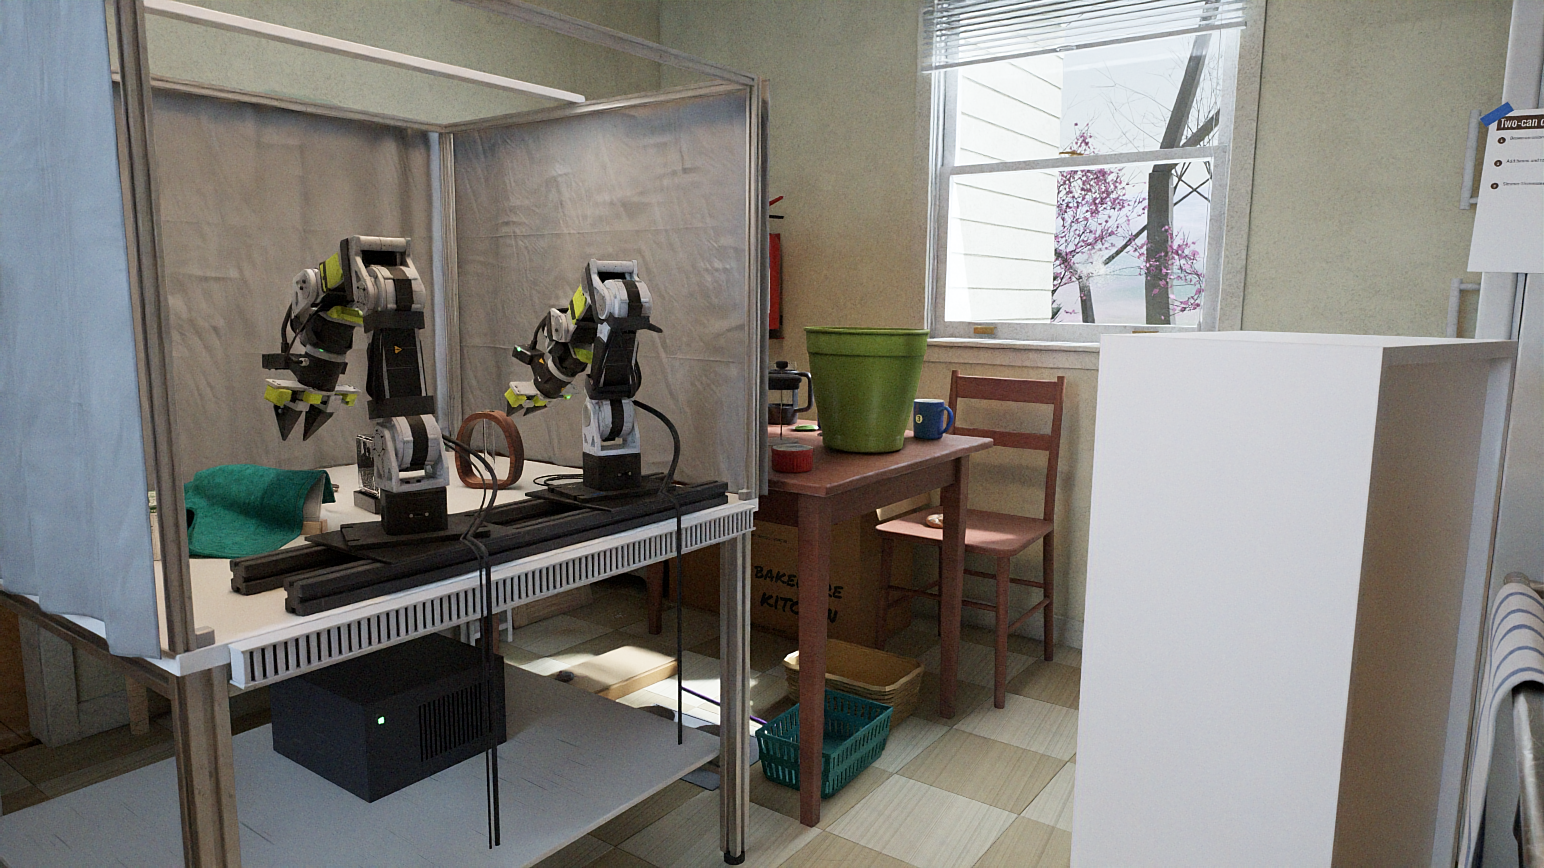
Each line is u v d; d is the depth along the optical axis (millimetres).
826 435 2264
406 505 1290
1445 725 1596
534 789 1725
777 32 3504
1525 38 1670
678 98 1809
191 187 1835
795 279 3579
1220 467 1437
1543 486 1724
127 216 1752
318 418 1512
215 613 1140
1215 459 1443
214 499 1502
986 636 3197
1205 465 1457
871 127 3323
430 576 1265
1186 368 1471
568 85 3481
